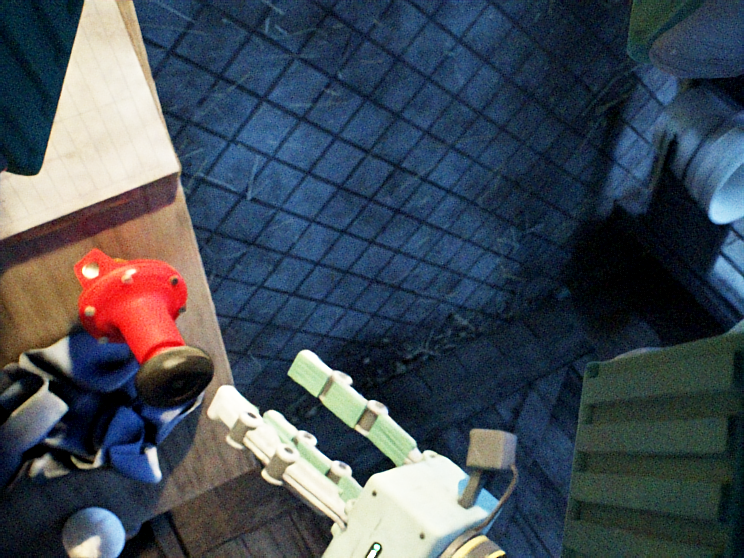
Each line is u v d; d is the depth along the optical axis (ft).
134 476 2.502
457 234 7.981
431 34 6.049
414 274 8.035
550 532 8.239
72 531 2.761
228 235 6.284
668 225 8.902
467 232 8.053
